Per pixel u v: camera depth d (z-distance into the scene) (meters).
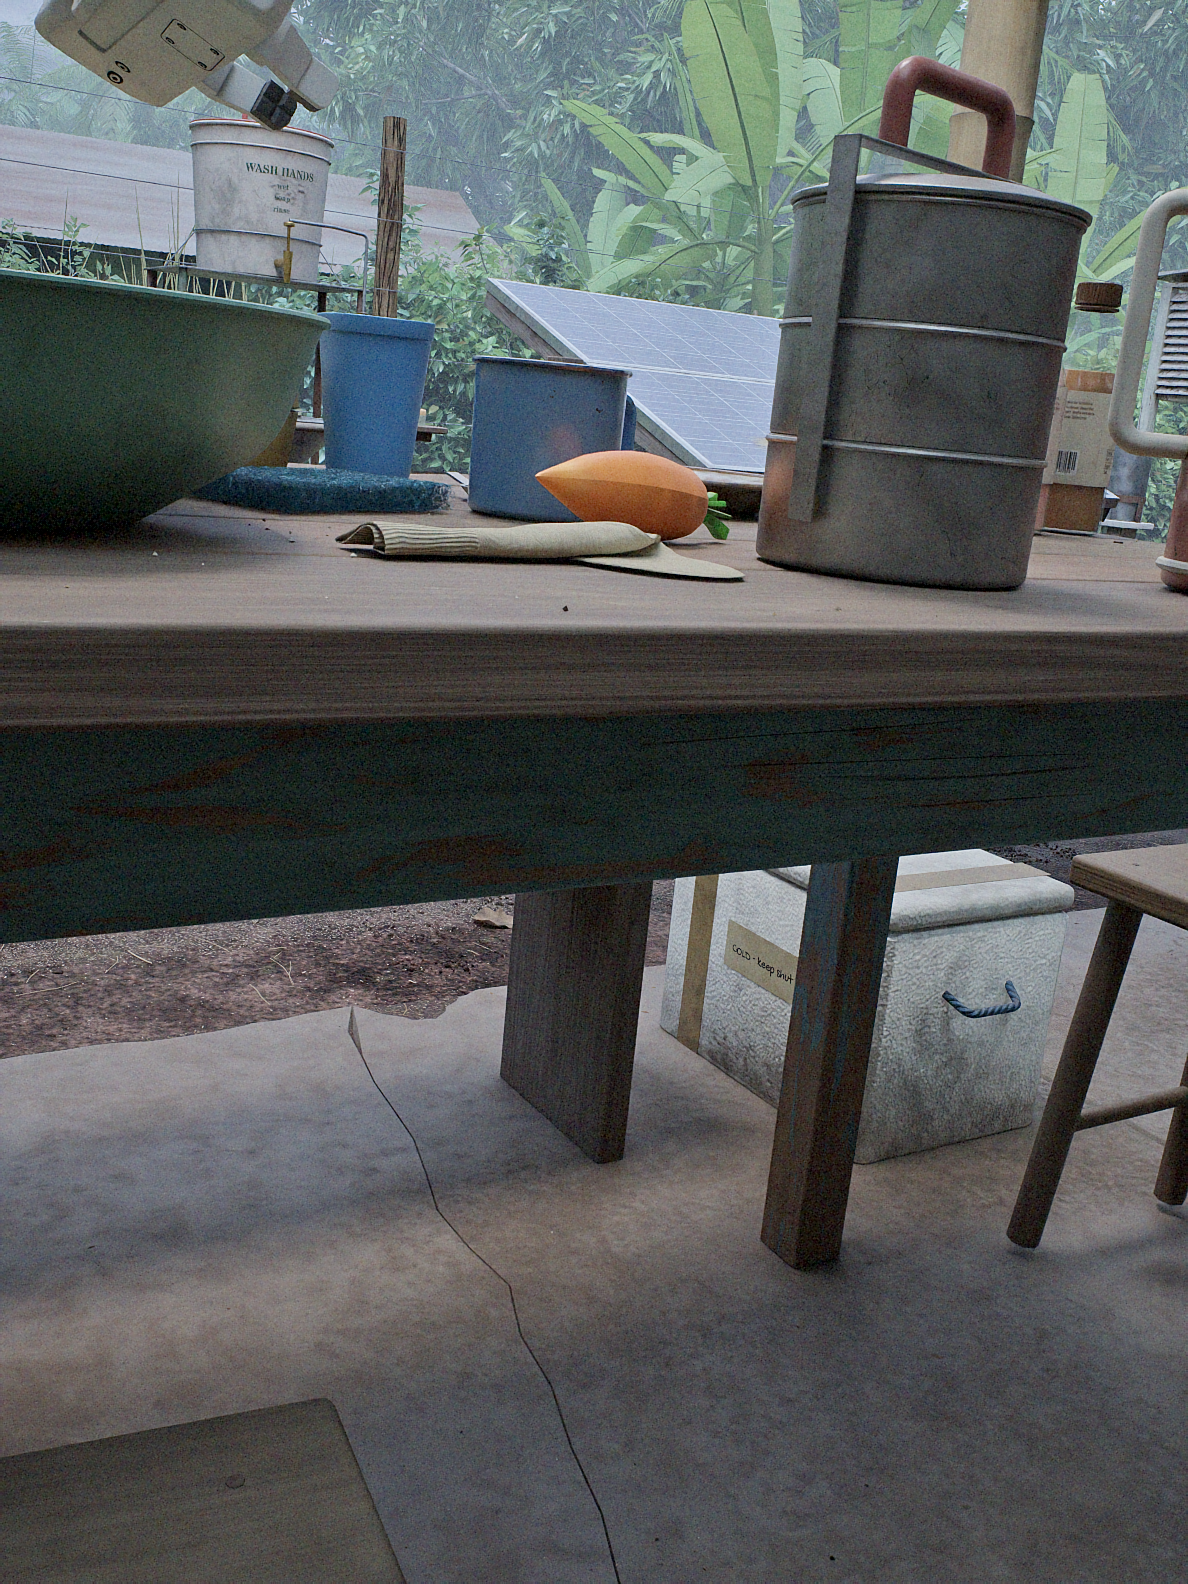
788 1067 1.465
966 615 0.571
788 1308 1.410
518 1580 1.055
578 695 0.456
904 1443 1.235
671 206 13.962
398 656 0.422
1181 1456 1.254
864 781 0.631
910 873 1.752
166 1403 1.200
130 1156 1.567
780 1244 1.491
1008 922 1.721
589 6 23.146
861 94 13.053
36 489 0.508
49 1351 1.249
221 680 0.397
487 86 26.945
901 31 19.005
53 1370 1.226
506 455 0.796
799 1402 1.276
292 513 0.709
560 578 0.564
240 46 0.680
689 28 10.554
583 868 0.568
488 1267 1.430
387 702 0.424
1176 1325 1.444
